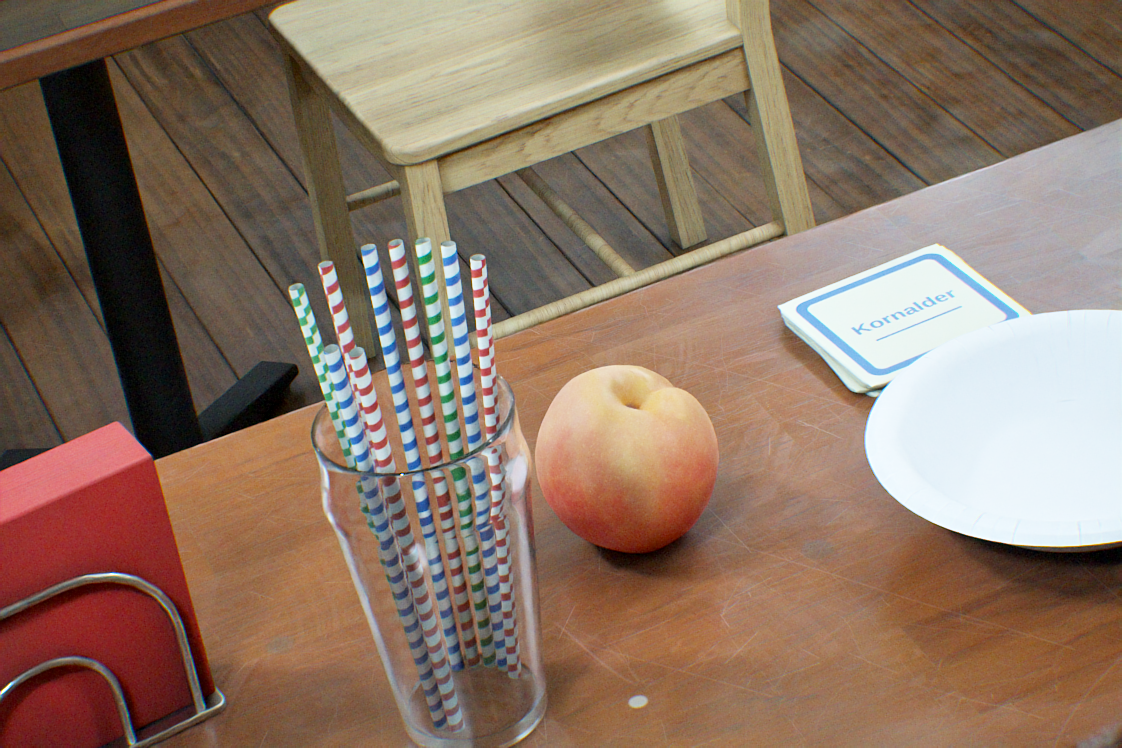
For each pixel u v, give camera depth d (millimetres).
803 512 1403
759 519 1404
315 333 1234
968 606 1326
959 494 1394
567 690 1321
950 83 4082
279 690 1352
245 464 1510
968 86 4067
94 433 1309
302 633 1385
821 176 3927
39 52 2809
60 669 1305
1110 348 1433
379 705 1332
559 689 1322
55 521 1275
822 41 4242
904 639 1314
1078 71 4054
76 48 2821
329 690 1347
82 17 2843
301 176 4148
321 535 1448
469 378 1260
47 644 1297
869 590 1346
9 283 4025
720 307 1563
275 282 3920
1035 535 1305
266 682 1359
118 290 3336
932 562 1356
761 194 3912
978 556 1355
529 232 3923
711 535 1399
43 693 1305
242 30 4565
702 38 3278
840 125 4032
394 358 1263
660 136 3744
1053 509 1374
